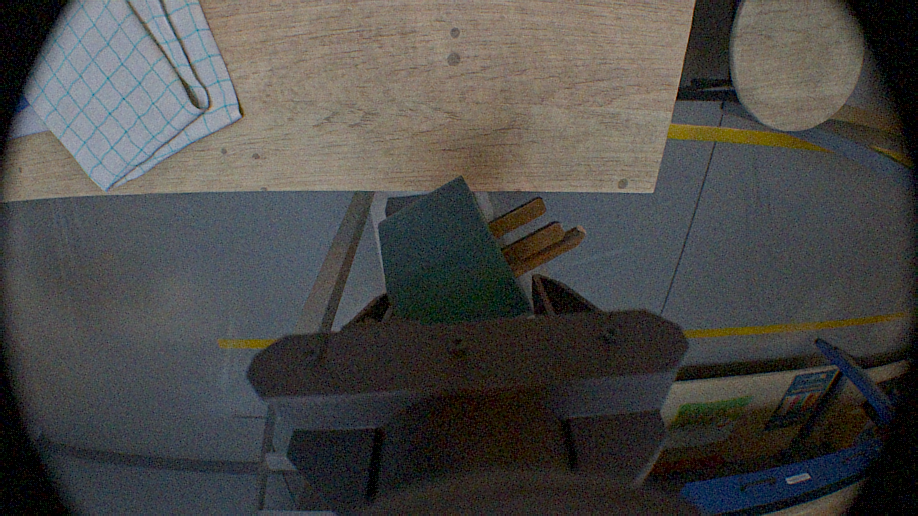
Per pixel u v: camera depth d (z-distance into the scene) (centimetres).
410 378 9.6
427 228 16.4
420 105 39.0
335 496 10.6
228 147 39.6
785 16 57.8
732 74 63.4
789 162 140.2
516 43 36.7
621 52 37.6
